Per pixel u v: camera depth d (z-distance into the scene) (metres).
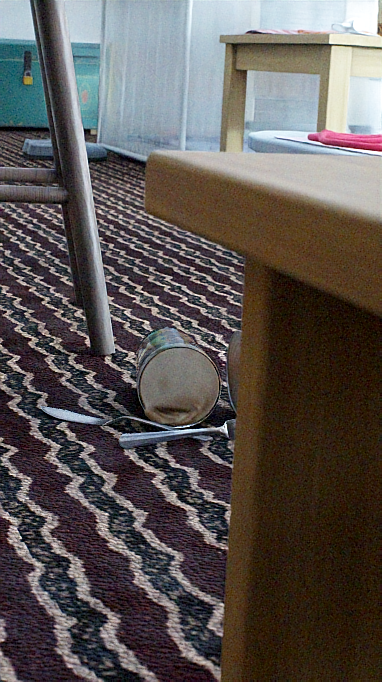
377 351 0.551
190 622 0.799
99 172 3.893
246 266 0.550
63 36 1.473
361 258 0.400
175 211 0.577
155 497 1.025
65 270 2.085
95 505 0.999
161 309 1.800
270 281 0.529
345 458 0.558
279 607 0.564
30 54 5.636
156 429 1.214
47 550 0.903
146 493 1.033
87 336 1.602
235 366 1.288
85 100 5.759
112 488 1.041
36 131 5.797
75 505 0.997
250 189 0.490
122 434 1.151
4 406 1.265
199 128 3.753
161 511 0.994
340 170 0.552
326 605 0.571
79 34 6.301
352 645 0.580
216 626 0.795
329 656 0.578
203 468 1.104
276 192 0.467
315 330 0.539
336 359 0.546
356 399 0.553
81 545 0.916
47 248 2.312
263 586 0.559
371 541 0.571
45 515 0.972
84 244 1.488
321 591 0.569
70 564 0.881
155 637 0.776
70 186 1.484
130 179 3.719
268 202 0.472
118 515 0.980
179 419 1.218
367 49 2.868
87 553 0.902
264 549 0.555
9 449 1.129
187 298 1.894
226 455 1.144
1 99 5.641
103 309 1.496
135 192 3.363
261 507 0.550
